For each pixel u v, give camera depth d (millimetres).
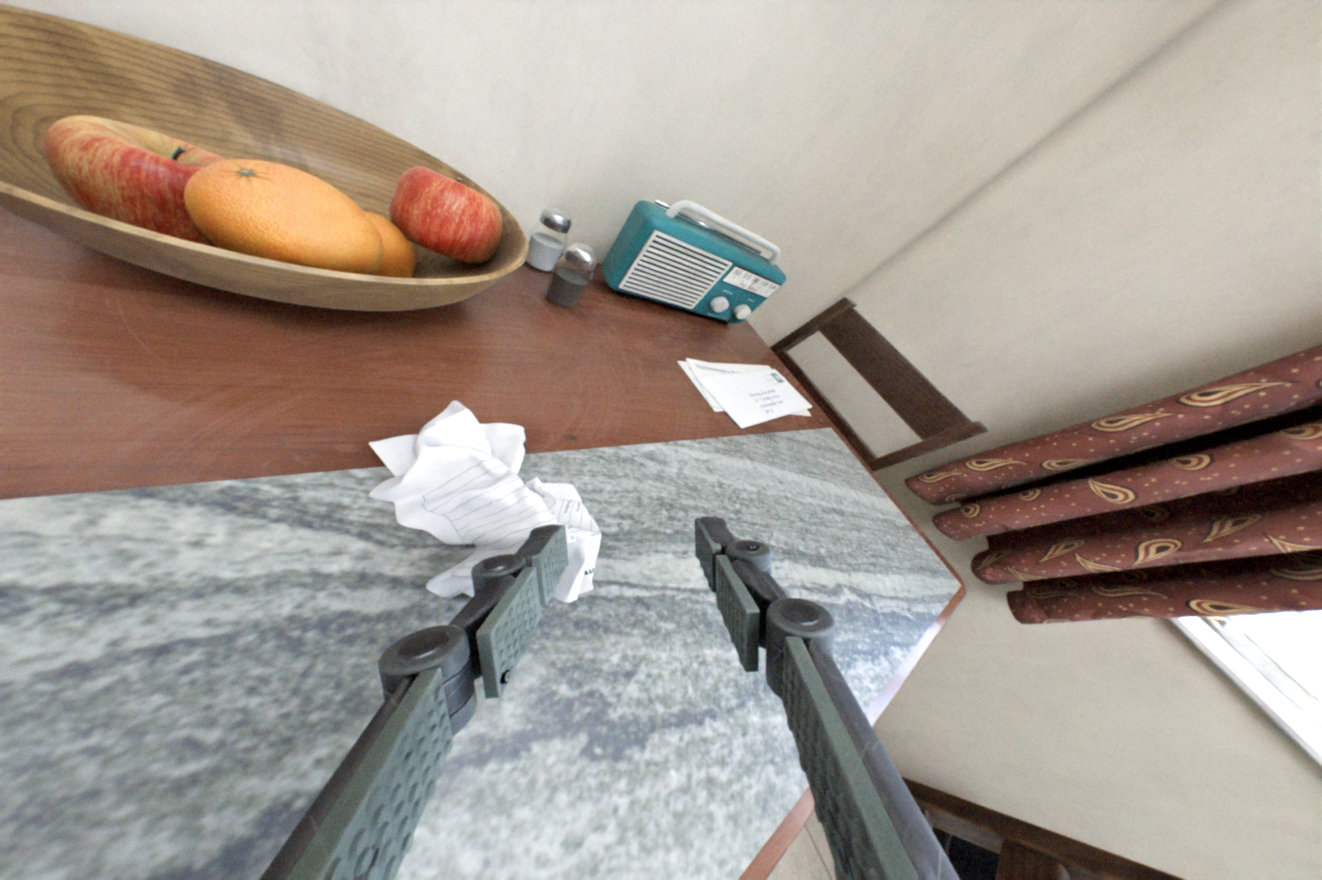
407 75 330
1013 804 793
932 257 802
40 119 214
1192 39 541
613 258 498
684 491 348
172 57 248
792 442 515
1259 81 506
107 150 175
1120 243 609
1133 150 590
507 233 335
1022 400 718
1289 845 549
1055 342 677
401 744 59
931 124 554
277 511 191
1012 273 710
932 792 415
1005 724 790
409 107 351
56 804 118
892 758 978
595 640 228
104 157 175
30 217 165
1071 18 473
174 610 154
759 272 558
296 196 183
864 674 318
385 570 198
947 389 806
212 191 172
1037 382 700
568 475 294
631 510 304
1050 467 579
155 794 127
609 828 178
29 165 202
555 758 185
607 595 249
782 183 568
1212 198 542
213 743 139
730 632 109
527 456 287
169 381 204
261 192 176
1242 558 527
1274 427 512
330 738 154
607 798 185
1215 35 527
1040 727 747
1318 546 405
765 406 540
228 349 230
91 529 157
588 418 348
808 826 850
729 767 221
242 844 129
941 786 896
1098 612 534
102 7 253
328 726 155
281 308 264
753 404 525
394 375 275
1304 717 586
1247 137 517
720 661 260
